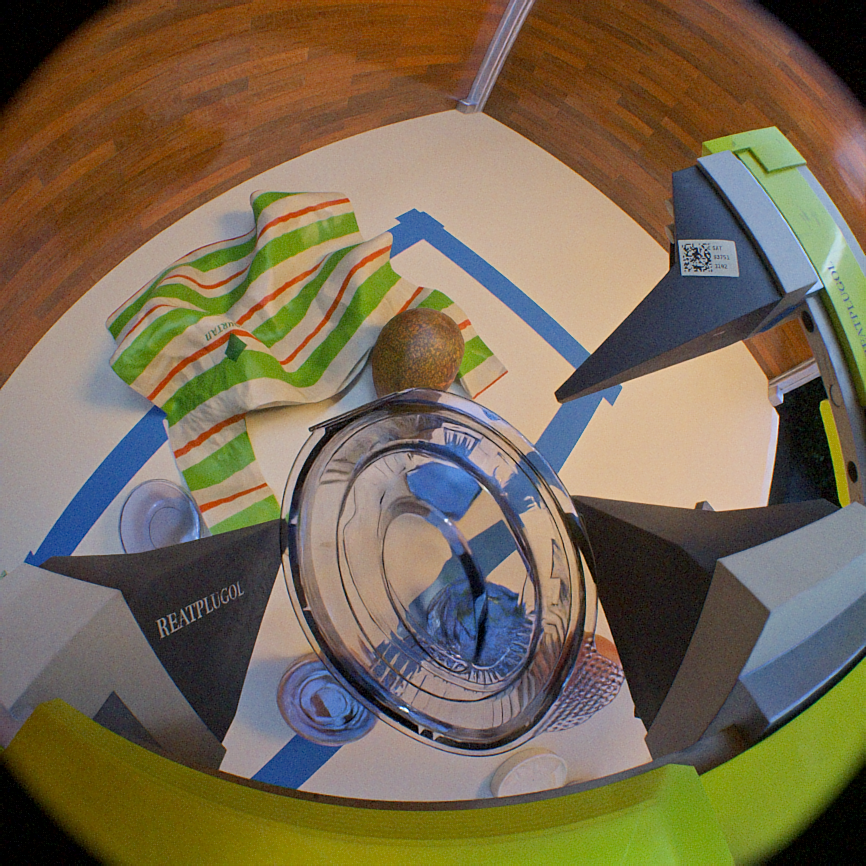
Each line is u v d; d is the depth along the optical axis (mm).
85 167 173
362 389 339
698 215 59
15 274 172
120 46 90
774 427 536
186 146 263
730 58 201
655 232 565
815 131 185
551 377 398
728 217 55
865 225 213
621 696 309
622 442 399
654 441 415
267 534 87
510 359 390
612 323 455
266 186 386
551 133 542
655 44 270
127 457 263
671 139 403
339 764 232
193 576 55
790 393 1803
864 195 180
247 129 310
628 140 459
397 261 393
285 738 229
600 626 328
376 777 235
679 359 83
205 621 55
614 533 66
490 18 346
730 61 206
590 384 84
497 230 452
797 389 1737
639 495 385
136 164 227
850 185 194
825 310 52
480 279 414
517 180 510
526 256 449
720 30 166
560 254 471
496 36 395
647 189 511
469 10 309
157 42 118
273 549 89
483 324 395
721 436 461
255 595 75
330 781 224
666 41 252
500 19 357
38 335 249
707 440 448
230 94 245
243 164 355
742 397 513
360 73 344
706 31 186
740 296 56
